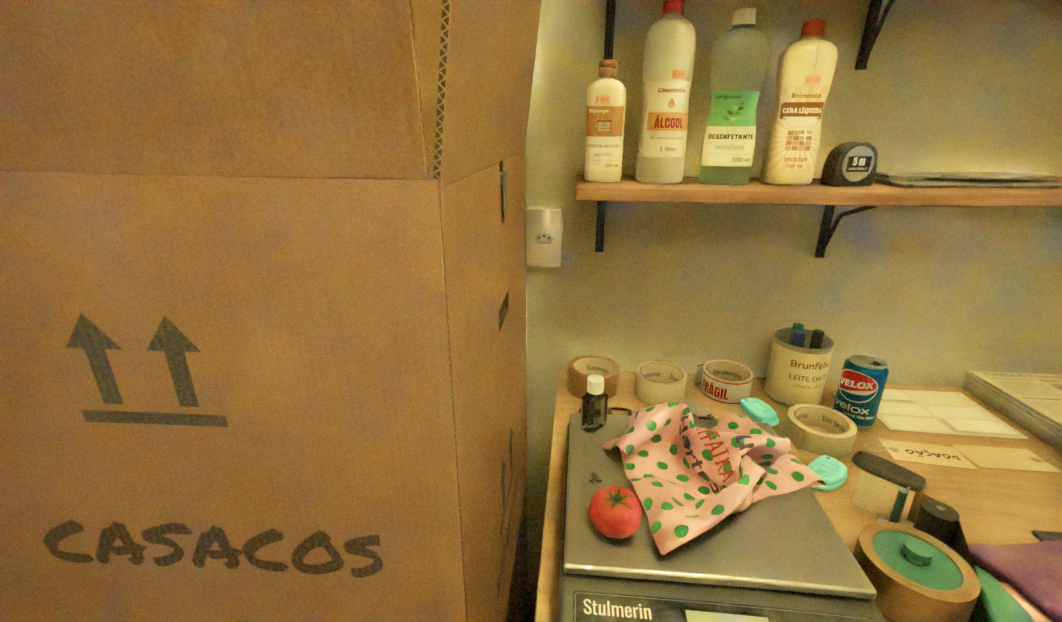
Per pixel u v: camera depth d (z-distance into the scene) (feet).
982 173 2.610
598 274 3.332
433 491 1.483
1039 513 2.223
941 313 3.230
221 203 1.220
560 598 1.642
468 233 1.506
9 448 1.550
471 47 1.285
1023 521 2.175
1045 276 3.100
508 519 2.758
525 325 3.353
